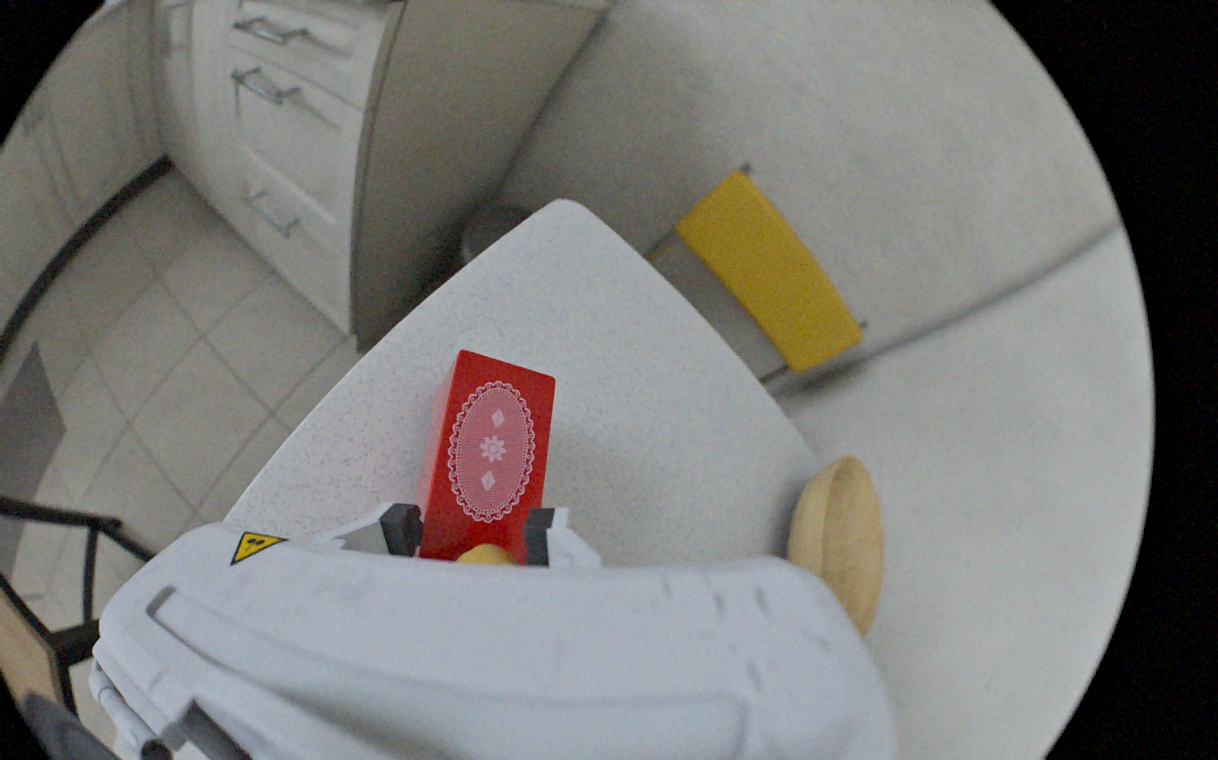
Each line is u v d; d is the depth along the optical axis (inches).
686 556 11.10
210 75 11.74
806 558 10.79
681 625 2.50
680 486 11.75
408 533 5.33
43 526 12.03
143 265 25.66
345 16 7.75
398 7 7.52
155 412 24.72
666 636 2.42
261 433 30.27
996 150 6.54
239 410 29.65
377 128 13.69
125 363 23.34
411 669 2.20
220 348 29.85
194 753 3.36
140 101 13.22
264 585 2.90
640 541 10.51
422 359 9.24
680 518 11.39
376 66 9.94
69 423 17.54
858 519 14.77
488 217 29.84
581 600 2.91
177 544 3.26
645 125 23.22
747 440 14.04
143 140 18.59
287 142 15.40
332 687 2.00
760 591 2.67
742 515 12.77
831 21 9.01
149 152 21.12
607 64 20.18
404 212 23.36
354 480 7.74
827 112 14.84
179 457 25.32
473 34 11.91
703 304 33.63
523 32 14.10
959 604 9.16
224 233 32.00
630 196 29.04
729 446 13.40
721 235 21.45
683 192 26.27
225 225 32.19
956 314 17.60
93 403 20.14
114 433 21.38
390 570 3.35
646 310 13.40
